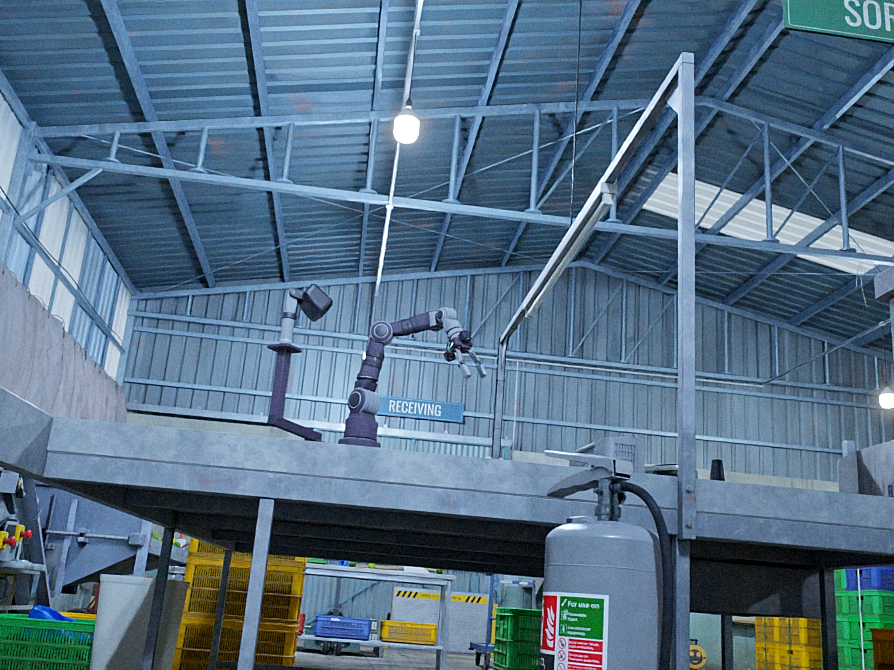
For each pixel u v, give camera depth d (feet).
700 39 26.674
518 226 38.755
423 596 36.430
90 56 23.813
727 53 27.448
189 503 7.918
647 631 4.568
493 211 26.867
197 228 35.096
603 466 5.016
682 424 6.520
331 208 34.810
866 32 12.273
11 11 21.778
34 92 25.213
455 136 27.460
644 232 27.247
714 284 42.274
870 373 43.423
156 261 37.863
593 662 4.500
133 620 10.890
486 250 41.180
